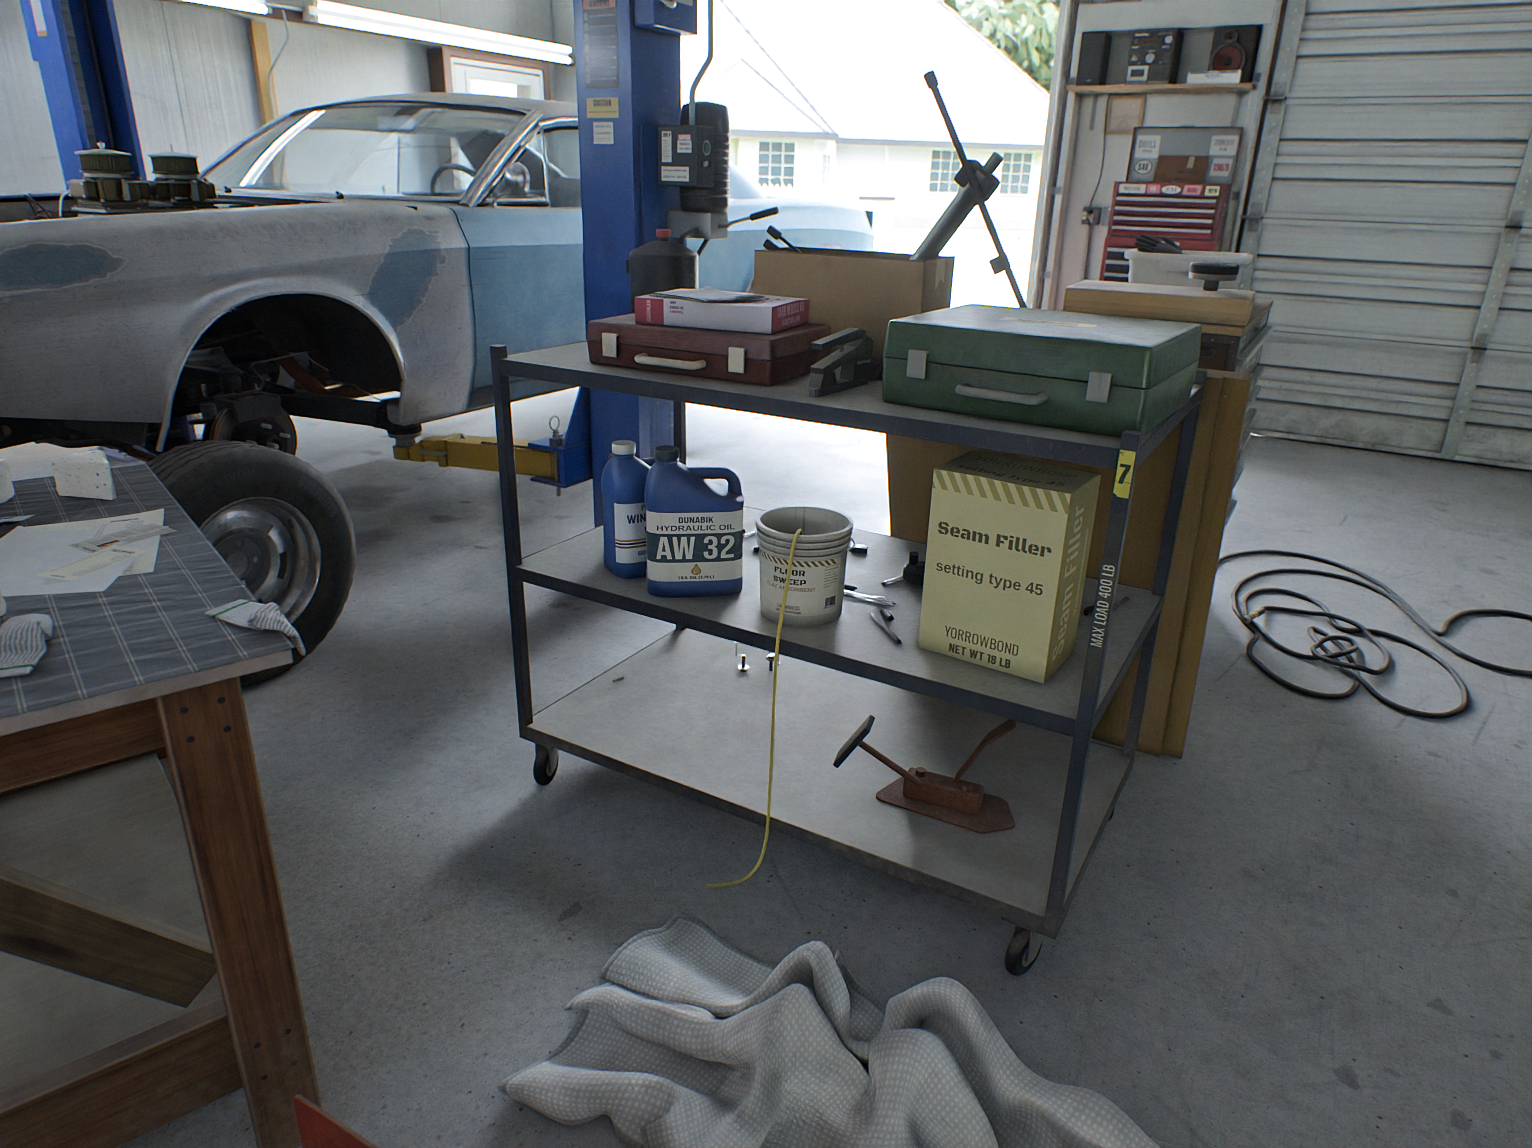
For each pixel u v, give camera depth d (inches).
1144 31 220.34
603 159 120.48
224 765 48.57
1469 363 209.85
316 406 135.59
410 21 245.81
